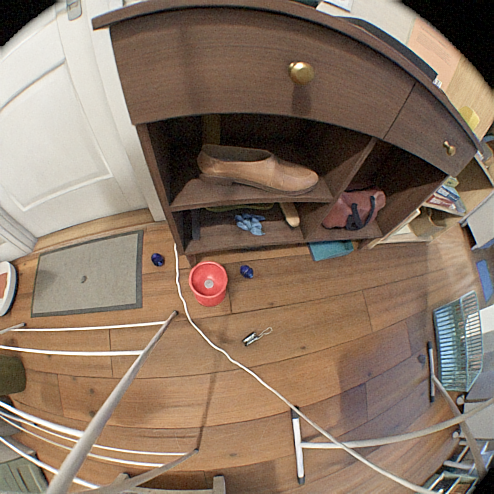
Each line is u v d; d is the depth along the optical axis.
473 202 0.454
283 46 0.116
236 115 0.433
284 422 0.609
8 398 0.481
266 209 0.692
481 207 0.751
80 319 0.697
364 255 0.866
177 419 0.599
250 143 0.509
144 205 0.865
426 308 0.784
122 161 0.602
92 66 0.227
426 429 0.264
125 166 0.628
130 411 0.592
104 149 0.524
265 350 0.703
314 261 0.836
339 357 0.698
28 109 0.225
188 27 0.087
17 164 0.377
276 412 0.623
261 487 0.497
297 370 0.680
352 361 0.692
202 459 0.544
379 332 0.735
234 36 0.105
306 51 0.118
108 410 0.170
